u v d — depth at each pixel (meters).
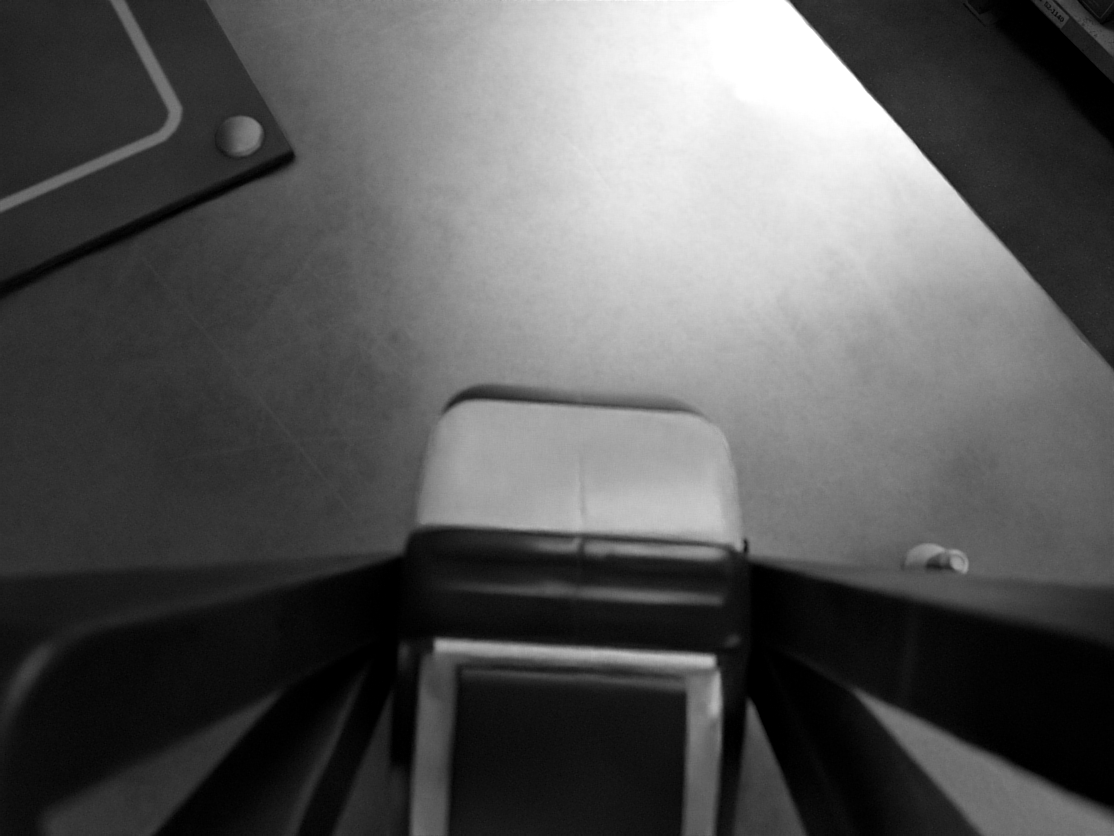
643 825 0.087
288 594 0.073
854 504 0.180
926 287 0.200
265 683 0.069
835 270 0.201
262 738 0.086
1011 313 0.198
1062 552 0.178
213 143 0.204
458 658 0.090
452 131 0.211
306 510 0.176
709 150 0.212
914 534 0.179
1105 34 1.327
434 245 0.199
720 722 0.092
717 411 0.187
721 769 0.092
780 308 0.196
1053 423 0.188
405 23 0.223
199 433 0.181
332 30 0.221
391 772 0.093
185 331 0.190
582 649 0.090
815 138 0.214
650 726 0.088
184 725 0.057
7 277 0.190
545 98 0.216
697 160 0.210
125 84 0.210
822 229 0.204
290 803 0.079
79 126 0.205
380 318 0.192
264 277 0.195
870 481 0.182
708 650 0.091
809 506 0.180
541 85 0.217
